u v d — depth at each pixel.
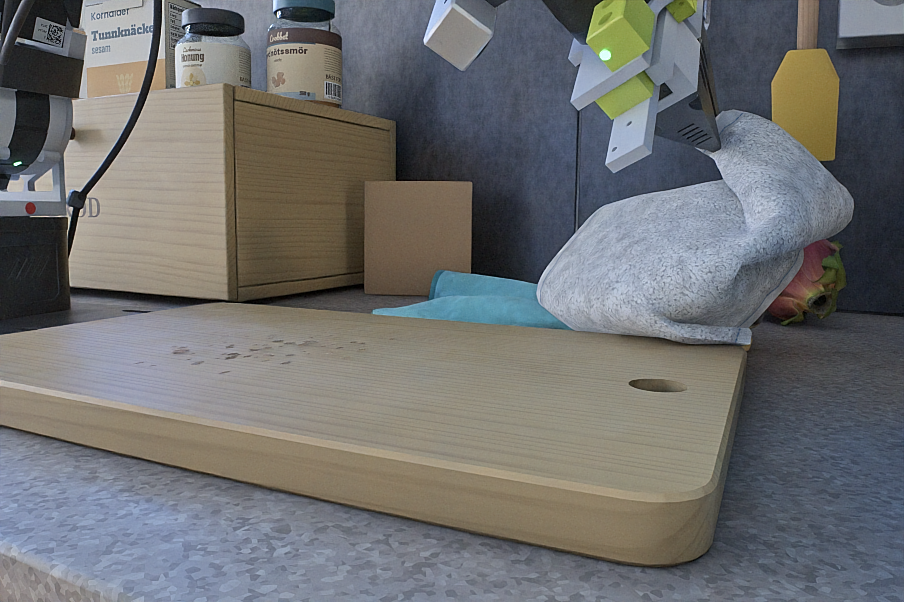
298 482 0.199
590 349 0.332
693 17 0.365
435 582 0.154
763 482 0.214
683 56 0.336
